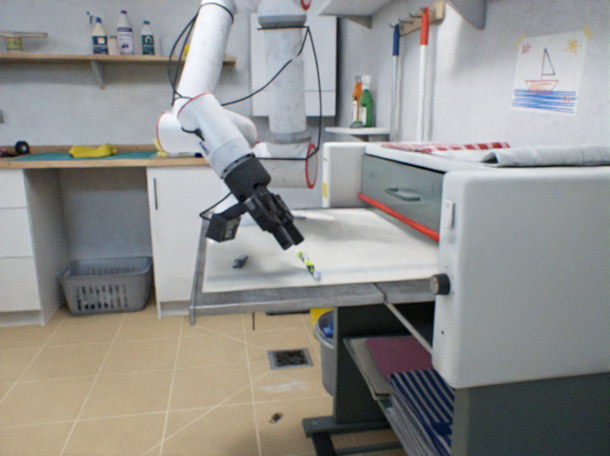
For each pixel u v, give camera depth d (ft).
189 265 8.839
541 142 3.865
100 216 10.171
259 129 10.362
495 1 4.411
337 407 5.677
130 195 10.186
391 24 7.017
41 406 6.253
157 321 8.887
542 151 2.738
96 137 9.820
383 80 7.449
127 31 9.004
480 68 4.711
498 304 2.364
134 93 9.767
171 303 9.103
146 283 9.387
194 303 2.440
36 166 7.927
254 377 6.968
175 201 8.545
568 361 2.516
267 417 6.034
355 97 7.957
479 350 2.403
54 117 9.601
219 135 2.758
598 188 2.322
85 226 10.161
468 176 2.226
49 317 8.937
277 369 7.189
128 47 9.065
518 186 2.243
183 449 5.448
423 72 5.600
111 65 9.579
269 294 2.551
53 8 9.185
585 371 2.553
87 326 8.668
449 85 5.351
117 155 8.913
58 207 9.686
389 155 4.301
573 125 3.508
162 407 6.239
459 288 2.320
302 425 5.876
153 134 10.003
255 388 6.684
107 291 9.054
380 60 7.546
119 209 10.209
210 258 3.198
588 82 3.348
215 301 2.456
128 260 10.029
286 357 7.553
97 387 6.700
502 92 4.365
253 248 3.425
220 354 7.646
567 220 2.330
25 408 6.208
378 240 3.643
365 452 5.024
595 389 2.653
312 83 9.485
